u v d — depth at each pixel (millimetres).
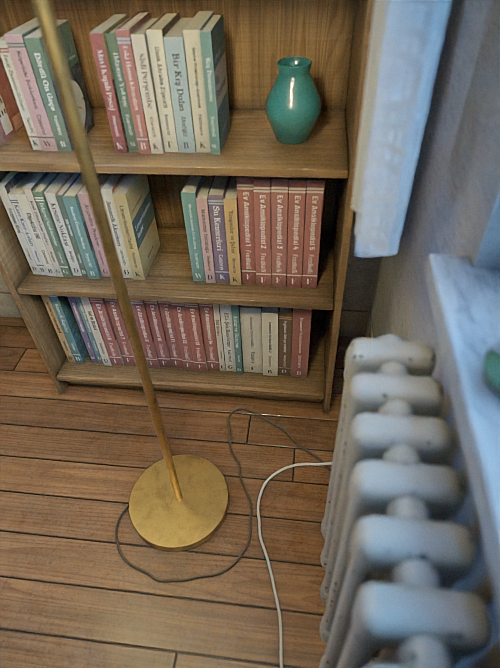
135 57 844
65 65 522
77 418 1392
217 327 1280
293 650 964
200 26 827
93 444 1327
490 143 569
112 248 680
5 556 1117
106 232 660
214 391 1365
